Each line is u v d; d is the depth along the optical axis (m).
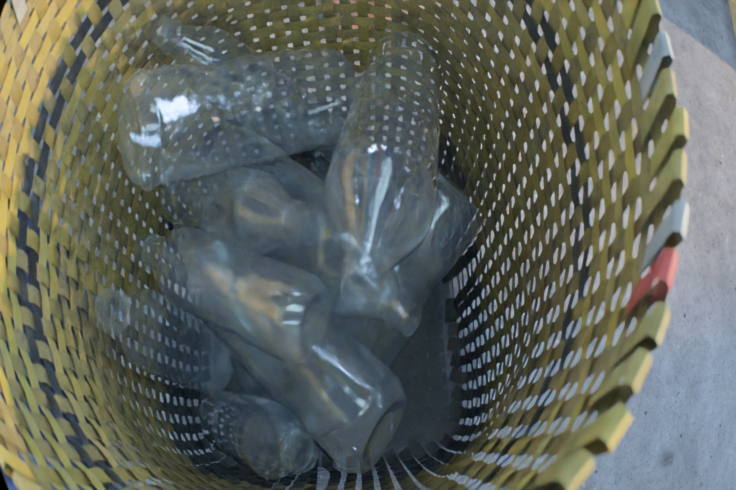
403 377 0.664
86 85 0.444
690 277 0.703
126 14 0.458
